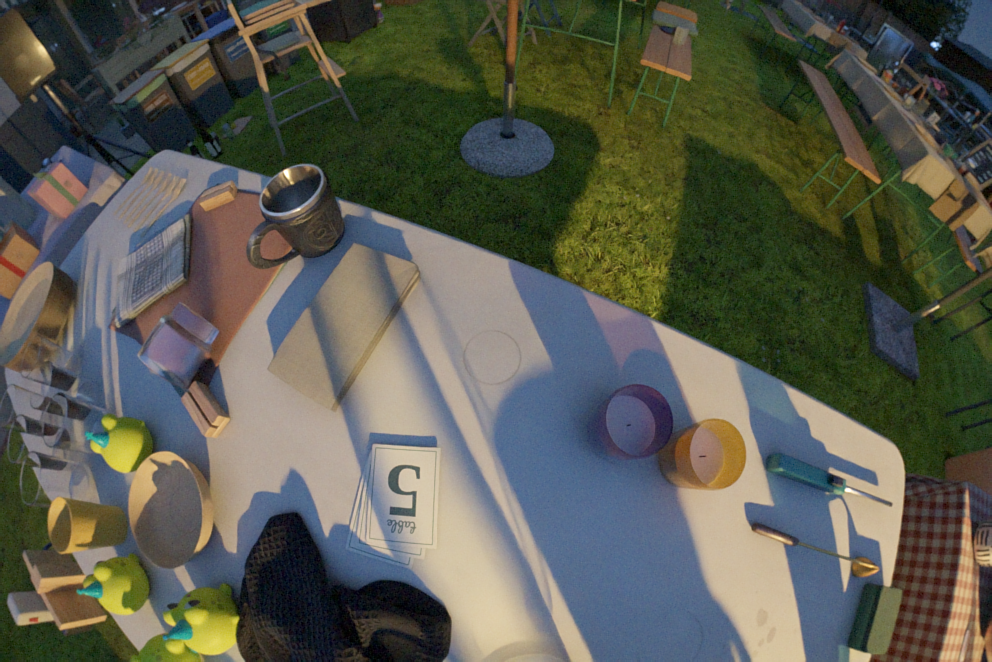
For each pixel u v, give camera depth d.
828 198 1.573
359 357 0.362
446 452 0.344
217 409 0.342
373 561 0.295
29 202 0.677
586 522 0.311
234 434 0.347
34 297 0.382
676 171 1.572
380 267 0.412
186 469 0.314
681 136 1.750
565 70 2.051
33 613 0.201
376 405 0.365
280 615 0.237
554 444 0.346
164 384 0.371
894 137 0.987
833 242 1.430
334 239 0.446
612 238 1.374
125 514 0.289
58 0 1.422
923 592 0.232
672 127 1.758
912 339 1.097
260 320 0.412
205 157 1.793
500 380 0.377
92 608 0.308
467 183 1.530
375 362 0.387
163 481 0.305
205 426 0.326
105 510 0.259
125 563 0.233
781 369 1.113
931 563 0.248
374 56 2.267
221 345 0.393
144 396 0.362
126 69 1.740
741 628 0.243
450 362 0.386
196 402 0.343
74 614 0.261
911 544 0.310
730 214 1.468
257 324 0.409
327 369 0.356
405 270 0.409
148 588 0.243
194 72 1.603
